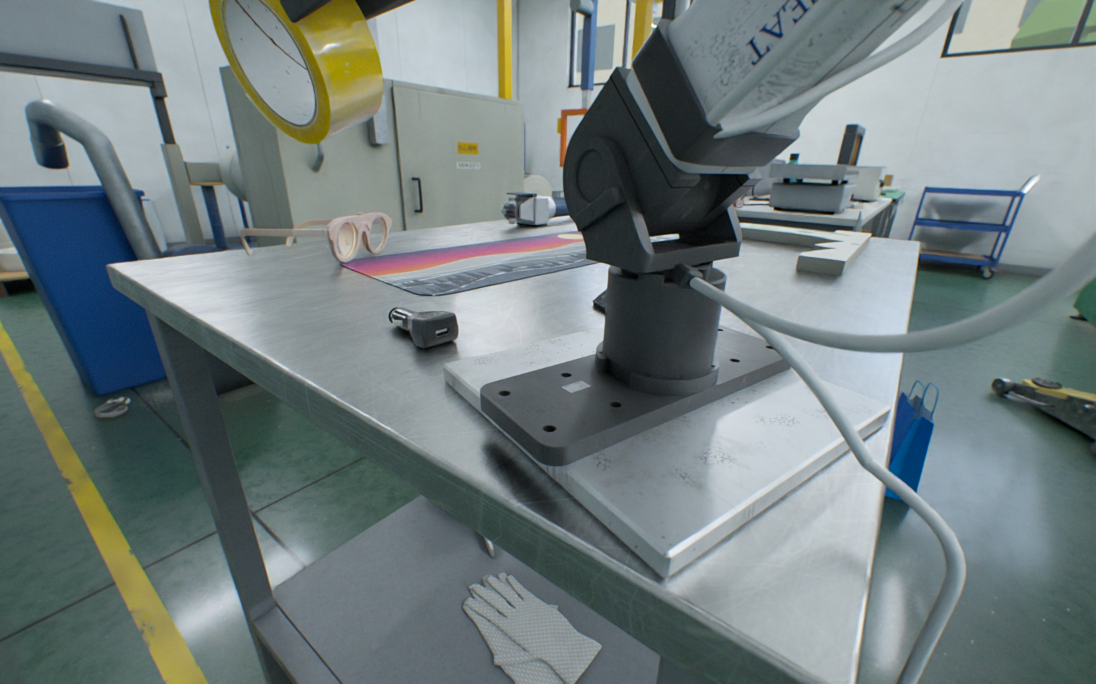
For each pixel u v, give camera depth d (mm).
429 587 845
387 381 293
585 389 241
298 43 281
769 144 199
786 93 172
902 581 1151
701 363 241
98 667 909
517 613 792
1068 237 4392
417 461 230
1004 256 4696
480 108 2282
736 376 261
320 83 294
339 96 305
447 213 2281
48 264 1671
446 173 2218
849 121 5143
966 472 1577
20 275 3164
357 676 697
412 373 305
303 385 291
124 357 1924
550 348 319
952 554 160
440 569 882
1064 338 2901
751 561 167
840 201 1606
